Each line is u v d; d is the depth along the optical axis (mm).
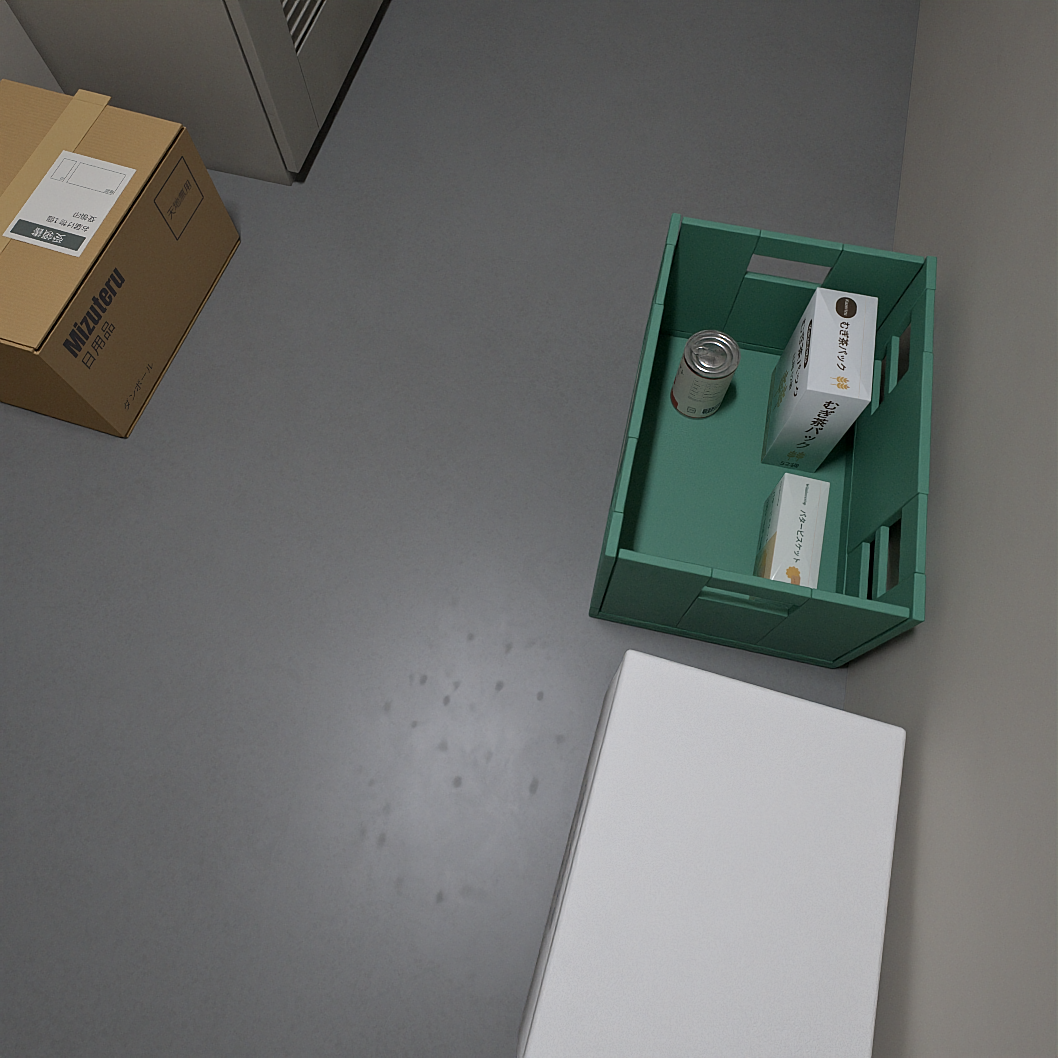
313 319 1168
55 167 986
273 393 1119
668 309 1084
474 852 890
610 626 990
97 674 967
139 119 1019
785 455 1027
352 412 1108
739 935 670
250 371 1133
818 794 713
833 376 889
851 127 1314
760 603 830
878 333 1032
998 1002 534
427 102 1337
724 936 670
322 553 1027
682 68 1368
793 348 999
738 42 1392
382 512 1049
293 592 1007
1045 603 589
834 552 1011
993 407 750
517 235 1228
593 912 676
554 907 775
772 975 659
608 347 1149
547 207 1250
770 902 679
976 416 782
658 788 715
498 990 839
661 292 892
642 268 1204
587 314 1171
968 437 788
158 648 979
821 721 738
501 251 1216
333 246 1220
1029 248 756
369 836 897
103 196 970
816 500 938
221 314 1171
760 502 1037
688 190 1263
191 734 940
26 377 979
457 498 1057
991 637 653
